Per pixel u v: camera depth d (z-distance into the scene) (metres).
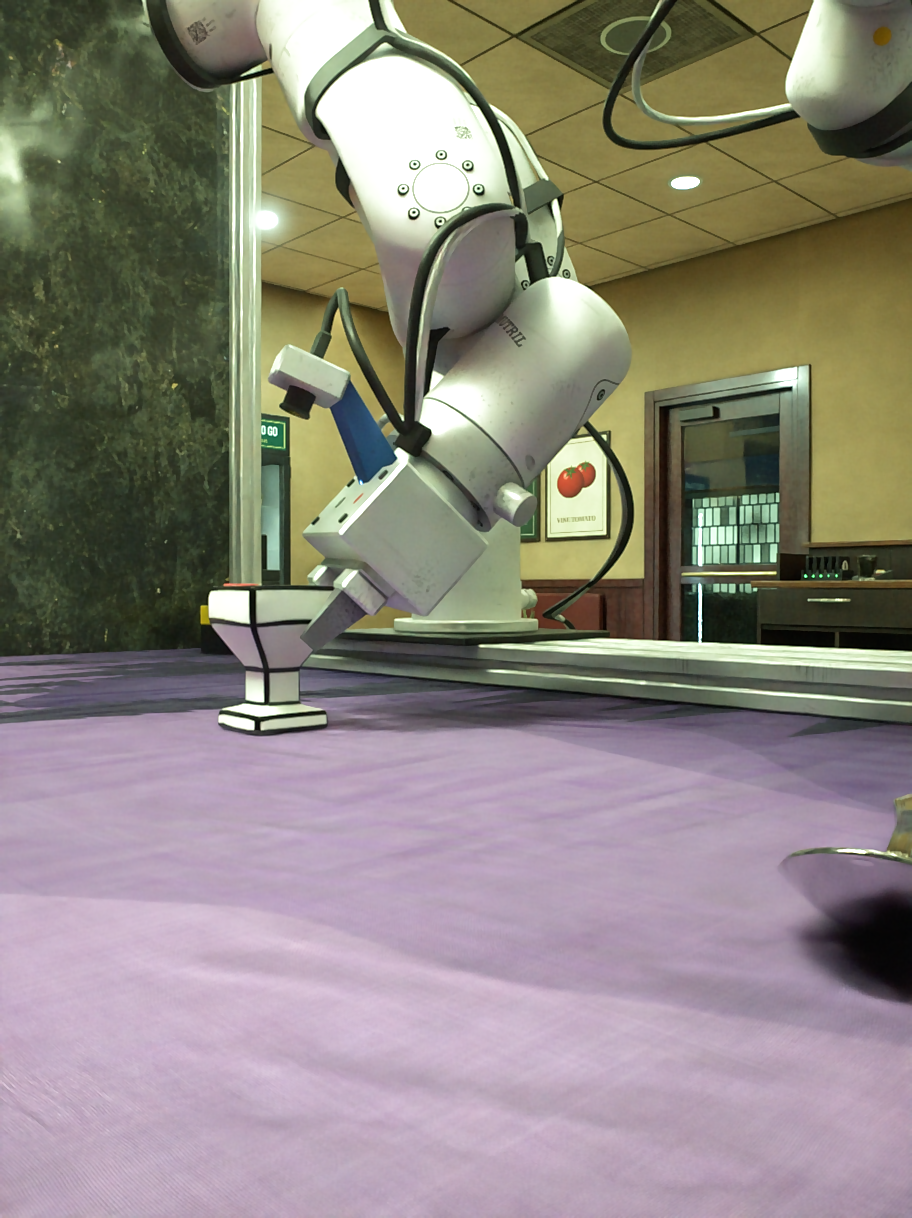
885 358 5.094
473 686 0.744
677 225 5.381
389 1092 0.141
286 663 0.507
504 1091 0.142
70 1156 0.124
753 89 3.898
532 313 0.528
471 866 0.259
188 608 1.221
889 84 0.579
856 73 0.578
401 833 0.294
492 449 0.512
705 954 0.195
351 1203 0.115
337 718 0.558
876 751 0.442
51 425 1.100
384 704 0.626
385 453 0.521
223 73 0.643
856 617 3.979
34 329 1.085
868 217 5.145
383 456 0.521
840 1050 0.154
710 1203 0.115
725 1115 0.135
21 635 1.080
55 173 1.097
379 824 0.305
